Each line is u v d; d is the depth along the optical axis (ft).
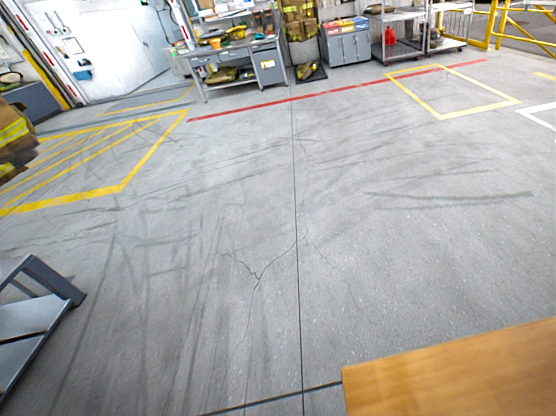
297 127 5.779
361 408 0.699
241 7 9.385
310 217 3.425
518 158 3.740
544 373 0.699
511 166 3.624
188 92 9.882
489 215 2.998
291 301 2.530
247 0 8.802
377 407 0.695
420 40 9.226
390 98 6.302
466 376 0.719
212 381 2.089
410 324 2.202
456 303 2.280
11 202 5.023
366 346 2.120
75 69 10.419
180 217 3.847
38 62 9.717
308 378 2.006
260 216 3.592
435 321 2.190
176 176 4.848
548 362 0.716
